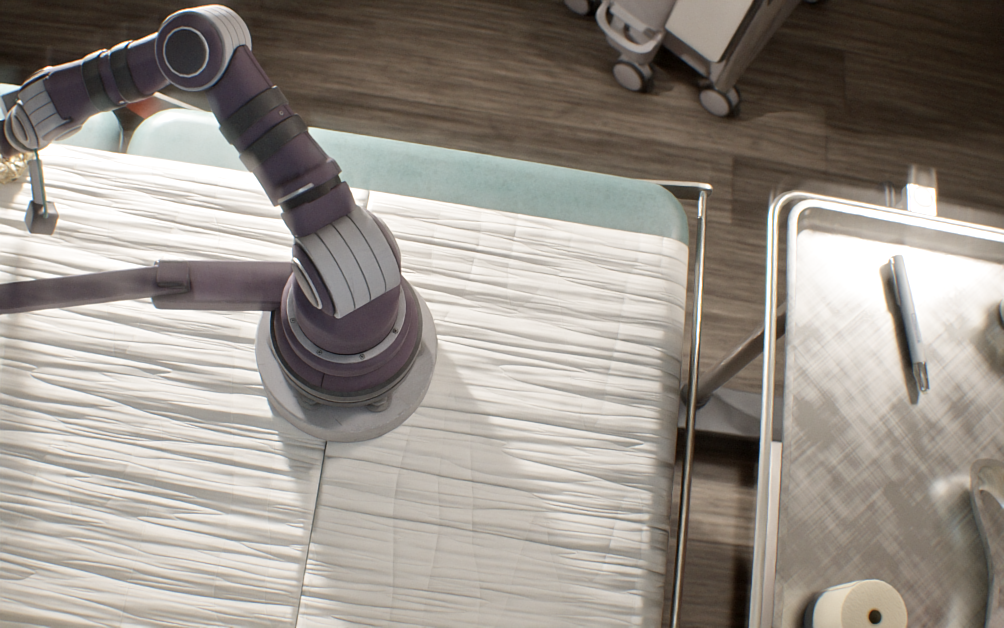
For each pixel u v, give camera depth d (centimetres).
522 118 207.0
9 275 105.2
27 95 81.6
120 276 90.9
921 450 93.4
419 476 101.6
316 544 98.7
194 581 96.7
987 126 215.8
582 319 108.2
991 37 224.1
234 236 108.4
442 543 99.6
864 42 220.2
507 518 100.9
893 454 93.0
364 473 101.3
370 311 84.8
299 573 97.7
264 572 97.5
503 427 103.8
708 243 201.1
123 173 110.0
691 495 184.5
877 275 98.9
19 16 206.9
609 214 112.7
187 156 111.3
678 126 209.2
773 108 212.4
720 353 193.8
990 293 99.3
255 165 78.4
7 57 203.5
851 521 90.7
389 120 204.7
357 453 101.9
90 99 80.6
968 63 221.0
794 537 89.9
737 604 178.6
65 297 90.0
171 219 108.5
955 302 98.7
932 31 223.0
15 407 100.8
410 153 113.5
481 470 102.3
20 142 93.0
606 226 112.2
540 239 110.8
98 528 97.6
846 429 93.5
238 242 108.2
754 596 86.7
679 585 102.5
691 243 200.8
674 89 212.0
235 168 111.3
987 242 99.0
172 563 97.1
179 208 109.0
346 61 208.4
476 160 113.9
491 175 113.2
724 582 179.7
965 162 212.2
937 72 219.3
